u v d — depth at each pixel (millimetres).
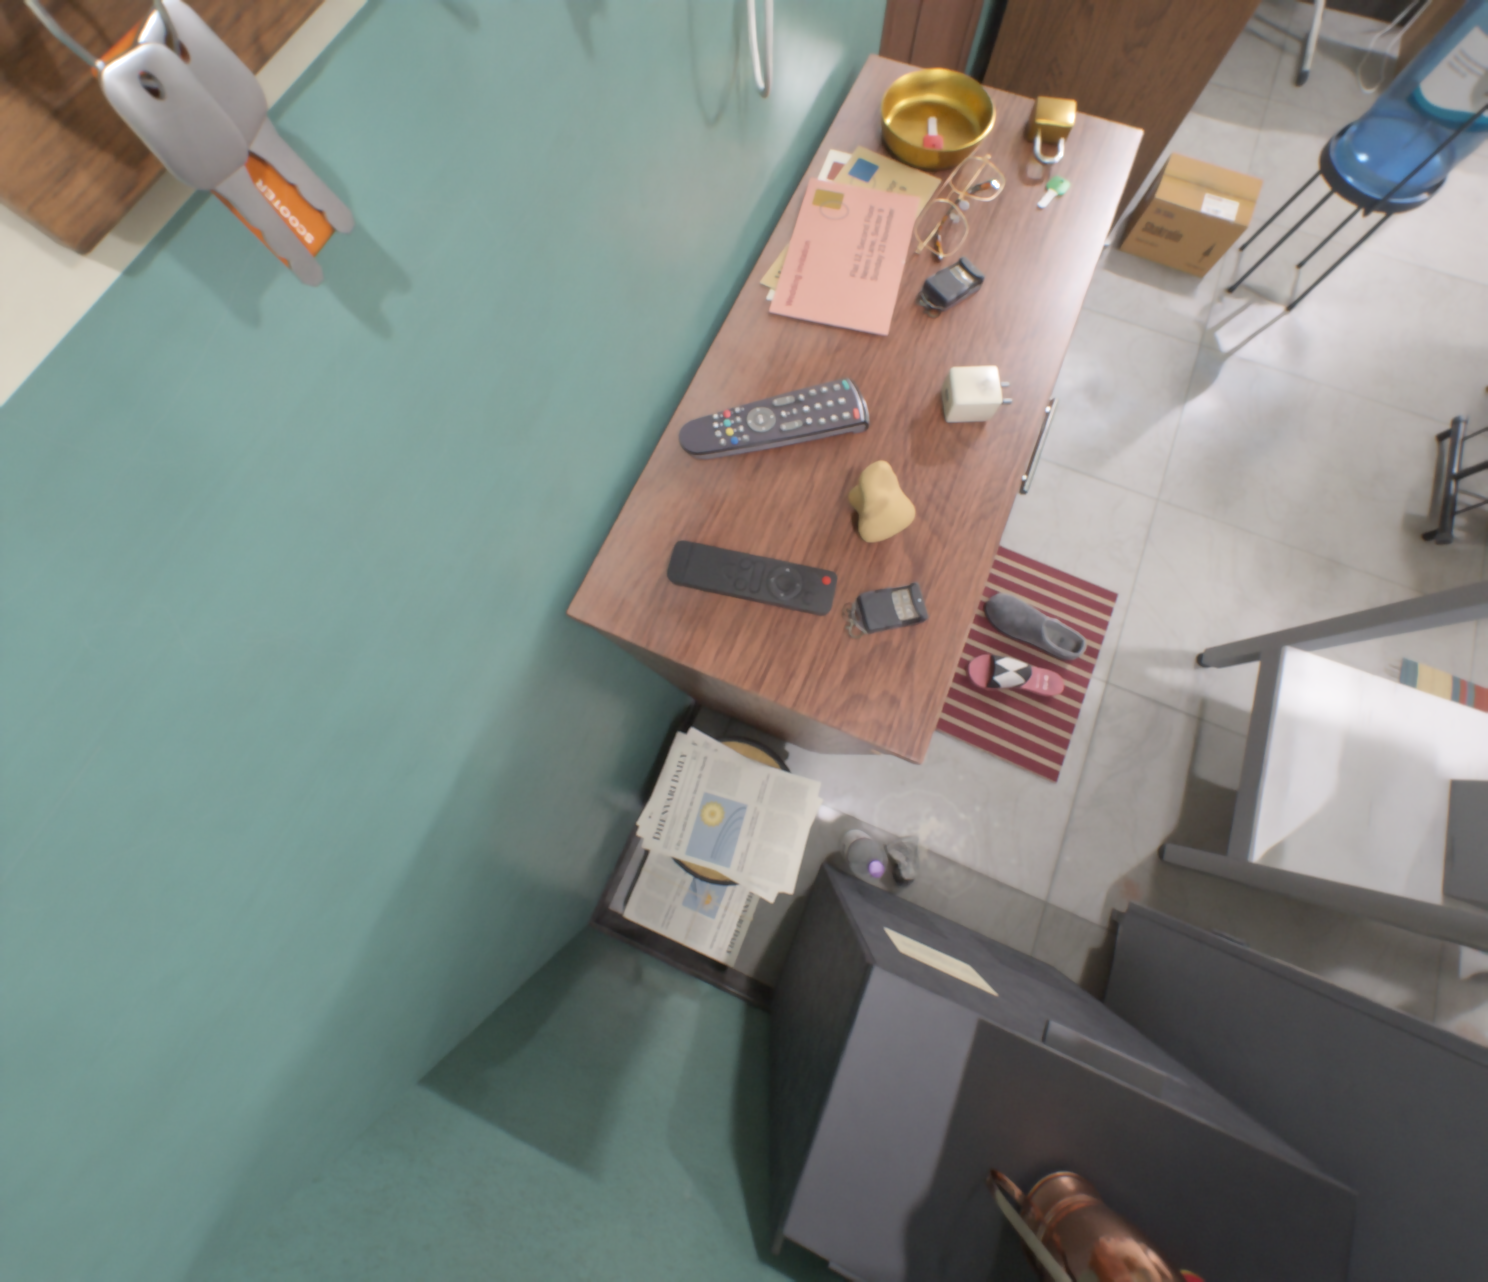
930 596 421
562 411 339
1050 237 509
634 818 1084
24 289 127
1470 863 912
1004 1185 511
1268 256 1433
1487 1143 509
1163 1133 522
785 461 451
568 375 330
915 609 408
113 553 161
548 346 303
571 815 685
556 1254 447
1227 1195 510
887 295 488
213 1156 306
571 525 404
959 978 668
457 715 362
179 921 229
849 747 569
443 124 202
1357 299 1535
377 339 210
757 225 508
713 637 414
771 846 861
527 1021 710
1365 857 950
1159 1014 901
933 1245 502
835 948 729
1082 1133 523
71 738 169
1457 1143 527
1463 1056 548
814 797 880
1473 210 1612
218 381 168
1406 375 1470
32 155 116
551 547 390
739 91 386
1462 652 1277
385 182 191
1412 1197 541
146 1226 279
